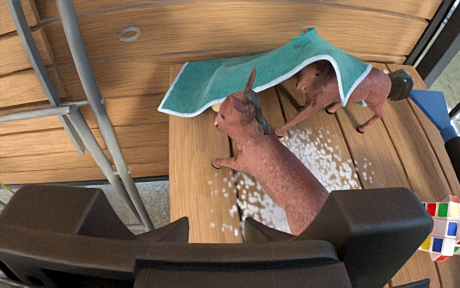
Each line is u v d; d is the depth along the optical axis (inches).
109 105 19.30
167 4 13.04
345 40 16.39
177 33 14.71
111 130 14.31
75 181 30.42
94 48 14.52
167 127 22.93
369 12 14.39
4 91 11.43
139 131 22.88
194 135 12.68
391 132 13.53
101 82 17.09
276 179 7.78
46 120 13.57
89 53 14.76
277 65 9.77
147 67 16.67
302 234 2.37
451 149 11.27
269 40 16.00
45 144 15.02
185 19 13.94
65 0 8.67
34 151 15.33
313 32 8.78
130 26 13.31
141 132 23.06
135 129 22.54
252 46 16.30
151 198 33.30
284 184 7.62
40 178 28.50
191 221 10.50
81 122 12.51
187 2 13.20
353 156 12.60
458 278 9.19
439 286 9.07
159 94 19.24
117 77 16.97
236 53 16.69
